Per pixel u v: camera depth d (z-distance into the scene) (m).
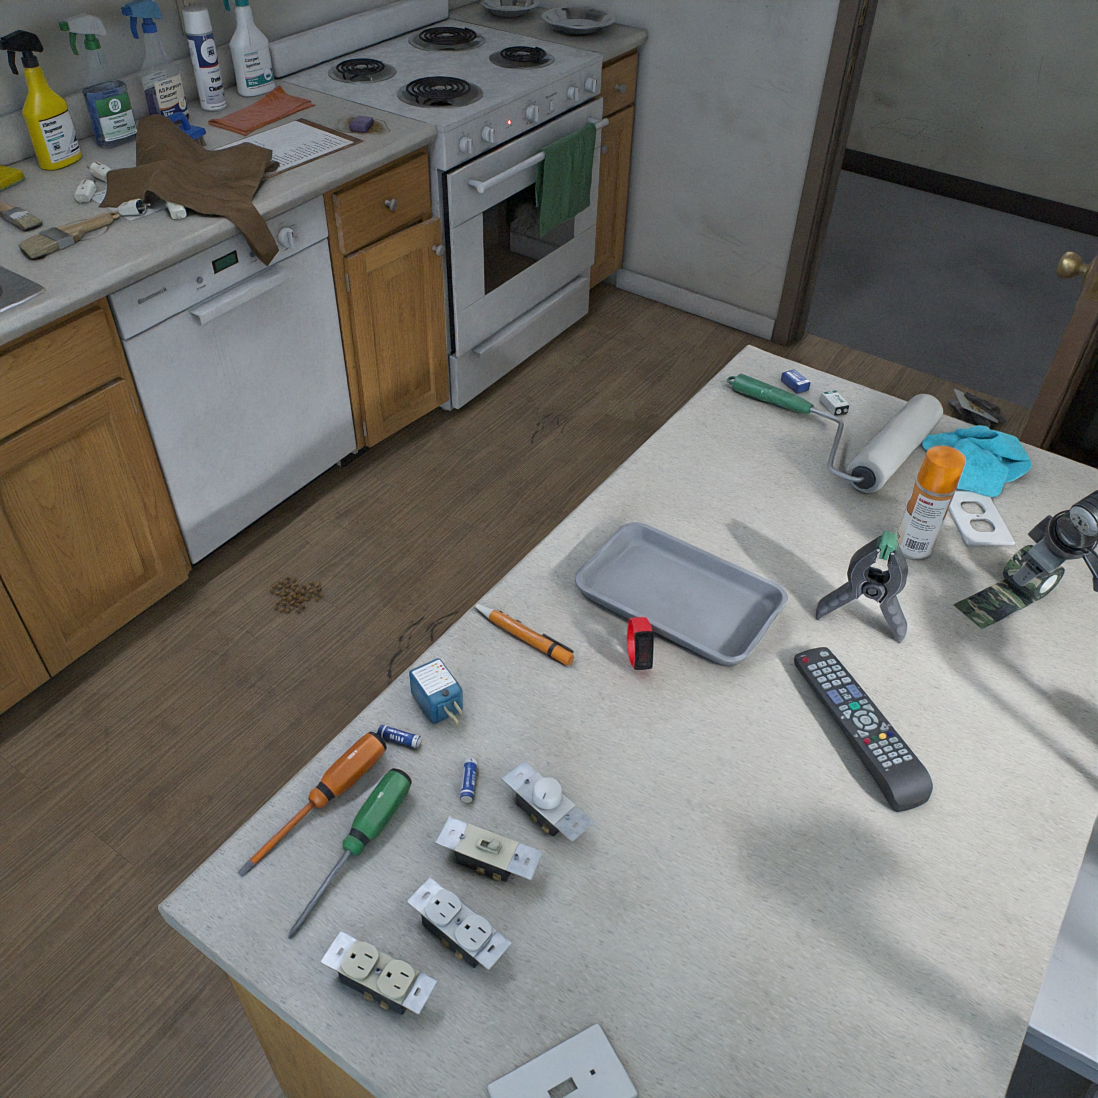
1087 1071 1.006
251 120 2.492
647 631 1.164
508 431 3.090
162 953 1.860
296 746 2.210
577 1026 0.896
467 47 3.062
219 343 2.243
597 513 1.416
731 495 1.452
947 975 0.936
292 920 0.964
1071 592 1.318
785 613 1.279
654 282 3.660
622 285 3.753
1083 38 3.830
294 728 2.246
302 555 2.662
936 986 0.928
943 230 4.205
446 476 2.921
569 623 1.259
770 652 1.230
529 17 3.217
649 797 1.074
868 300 3.746
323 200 2.321
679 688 1.185
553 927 0.964
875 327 3.600
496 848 0.988
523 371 3.340
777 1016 0.906
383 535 2.727
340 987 0.917
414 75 2.778
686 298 3.618
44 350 1.869
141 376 2.101
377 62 2.814
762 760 1.112
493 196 2.768
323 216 2.341
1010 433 3.136
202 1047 1.739
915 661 1.224
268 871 1.001
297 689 2.328
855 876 1.010
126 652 2.400
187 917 0.964
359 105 2.597
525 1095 0.848
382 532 2.736
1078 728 1.153
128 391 2.067
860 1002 0.916
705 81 3.129
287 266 2.319
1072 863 1.025
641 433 3.096
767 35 2.938
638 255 3.650
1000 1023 0.904
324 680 2.350
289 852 1.017
